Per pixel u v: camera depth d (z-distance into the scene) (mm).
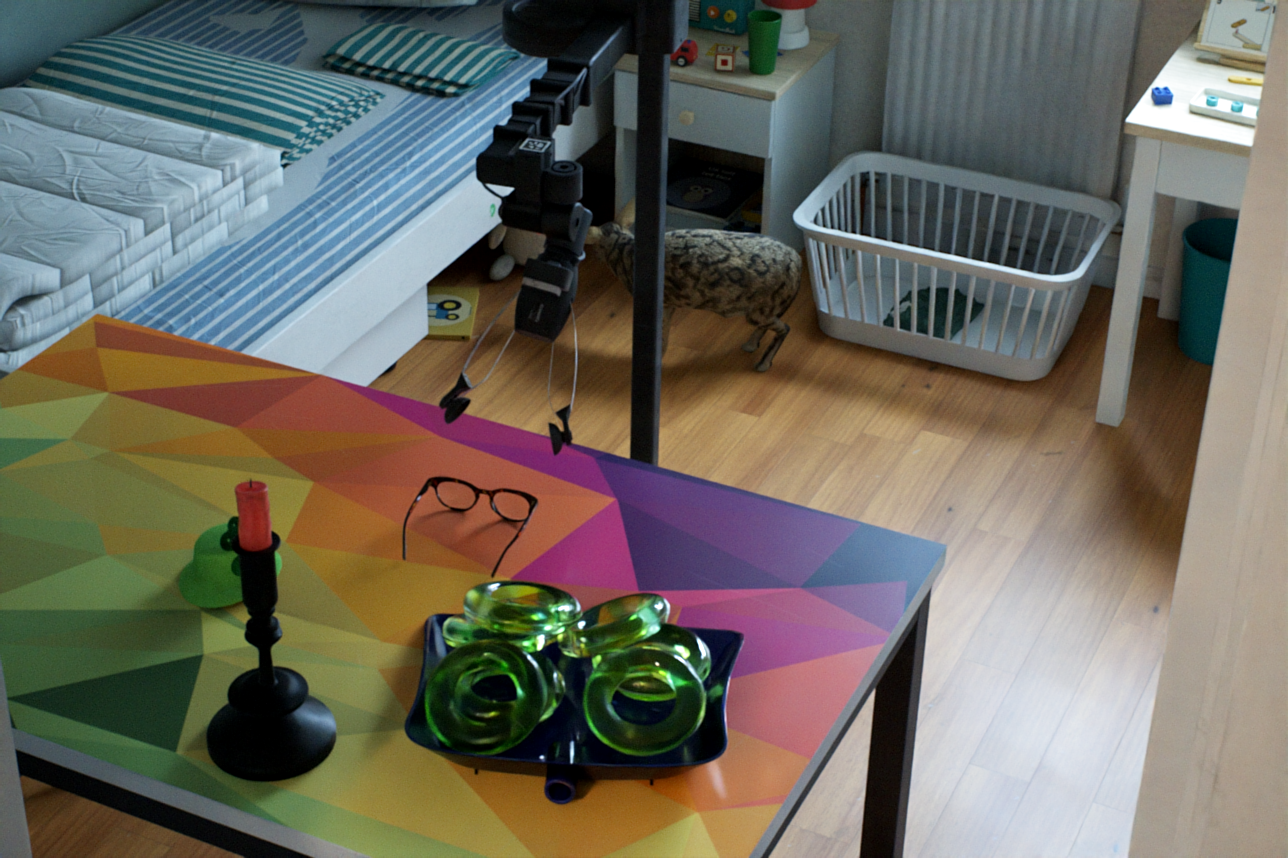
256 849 2241
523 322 2664
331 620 2475
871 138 4812
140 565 2557
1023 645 3654
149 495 2680
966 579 3809
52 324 3472
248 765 2238
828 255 4581
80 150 3839
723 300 4262
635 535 2627
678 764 2211
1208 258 4320
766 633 2469
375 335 4180
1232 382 1150
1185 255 4391
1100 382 4384
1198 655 1235
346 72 4468
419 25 4701
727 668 2366
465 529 2631
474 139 4261
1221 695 1107
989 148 4625
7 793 1741
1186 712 1256
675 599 2520
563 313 2667
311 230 3858
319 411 2851
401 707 2348
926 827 3275
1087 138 4520
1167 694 1256
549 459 2765
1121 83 4439
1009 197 4566
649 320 3293
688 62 4559
